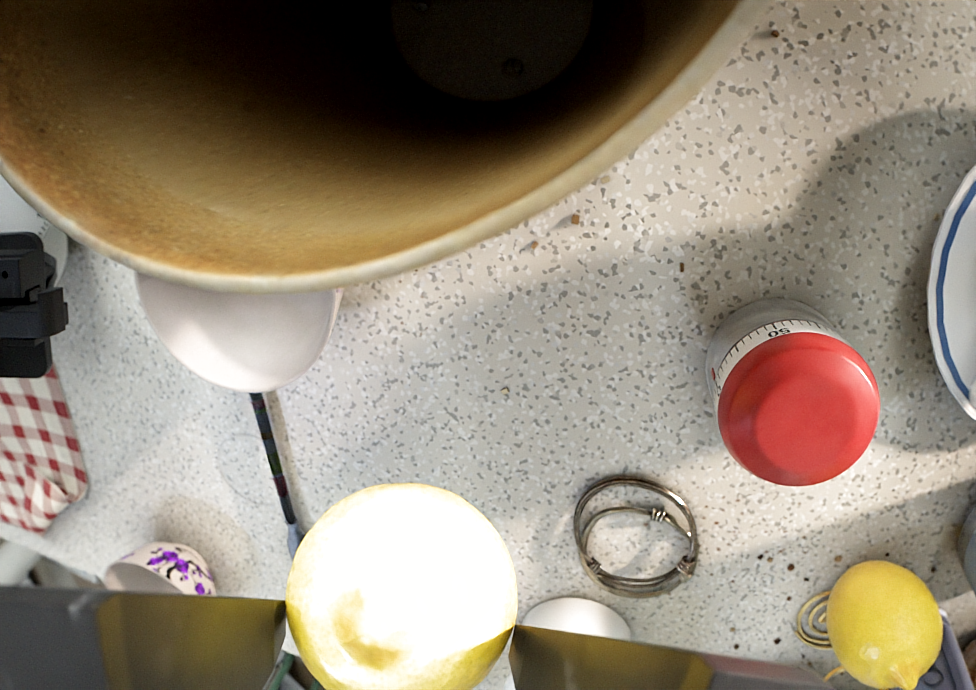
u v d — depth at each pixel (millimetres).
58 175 58
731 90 106
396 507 114
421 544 111
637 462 247
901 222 121
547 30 100
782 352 139
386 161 106
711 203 142
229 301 199
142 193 72
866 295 149
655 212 151
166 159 75
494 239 174
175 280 72
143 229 71
